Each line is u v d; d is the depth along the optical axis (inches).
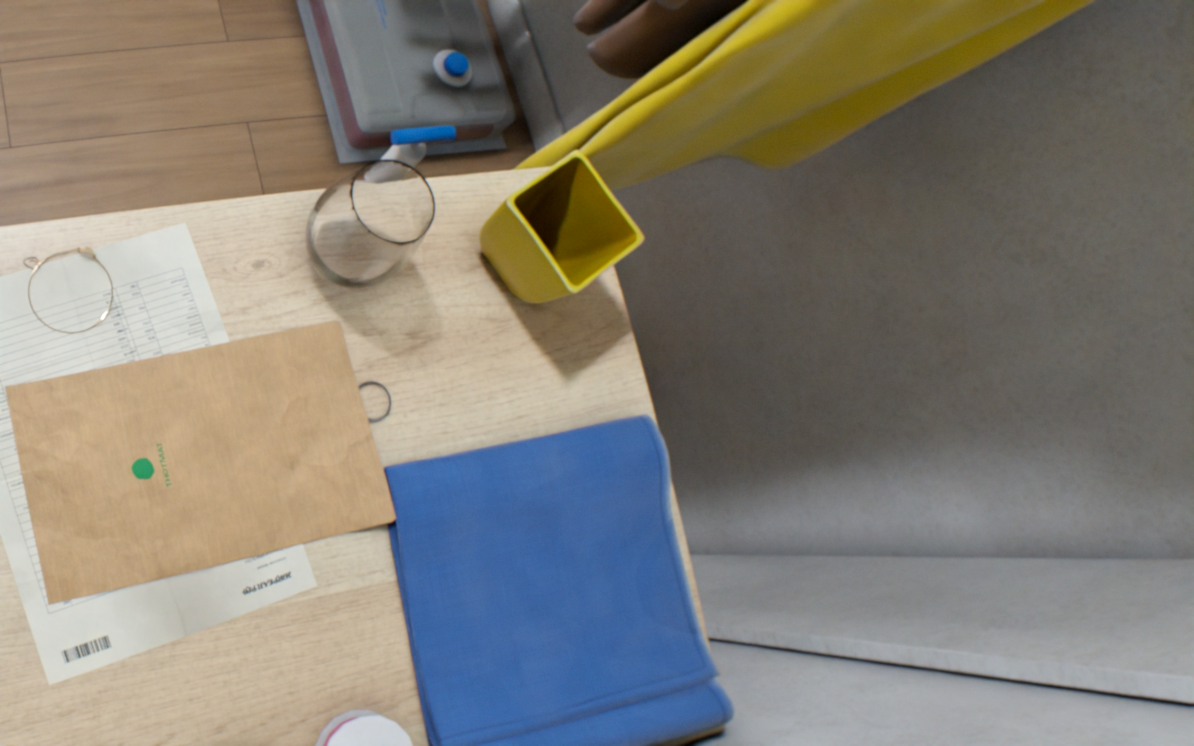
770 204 41.61
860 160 35.97
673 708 22.12
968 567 31.21
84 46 59.92
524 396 25.07
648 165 33.28
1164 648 18.51
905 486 35.69
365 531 23.68
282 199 25.79
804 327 40.52
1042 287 28.78
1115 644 19.67
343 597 23.20
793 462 42.18
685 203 47.78
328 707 22.47
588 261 24.74
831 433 39.57
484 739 21.89
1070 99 26.82
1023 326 29.68
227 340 24.58
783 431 42.65
